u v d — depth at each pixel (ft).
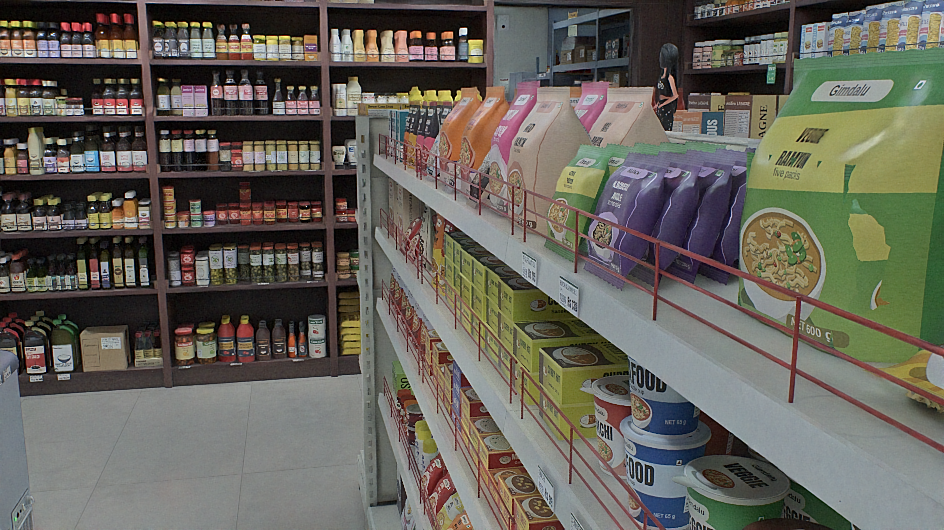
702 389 2.024
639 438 2.808
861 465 1.477
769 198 2.284
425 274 7.014
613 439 3.233
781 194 2.227
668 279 2.954
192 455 12.729
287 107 15.312
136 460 12.552
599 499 2.941
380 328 10.037
